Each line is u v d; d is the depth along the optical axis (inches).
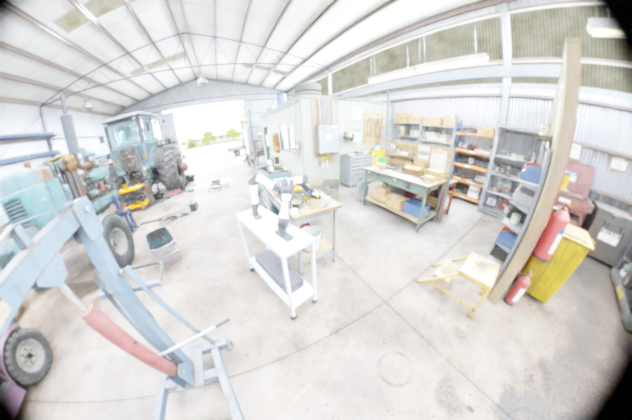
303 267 88.72
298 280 65.19
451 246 89.21
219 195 205.96
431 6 105.08
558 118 28.81
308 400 35.29
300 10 156.37
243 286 77.91
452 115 134.60
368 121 197.70
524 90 78.79
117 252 81.59
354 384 38.28
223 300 69.95
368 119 196.71
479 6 76.82
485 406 21.70
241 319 61.51
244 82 452.49
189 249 105.88
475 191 132.31
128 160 167.60
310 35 209.86
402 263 83.67
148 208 183.75
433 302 59.43
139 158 173.97
